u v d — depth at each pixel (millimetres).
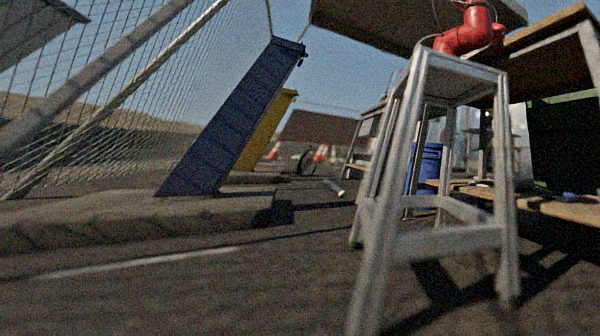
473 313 387
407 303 402
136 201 702
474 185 927
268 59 1074
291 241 639
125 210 607
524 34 749
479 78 632
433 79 766
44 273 418
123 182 1332
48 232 506
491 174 5056
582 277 541
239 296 390
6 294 358
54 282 395
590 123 1110
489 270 545
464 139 5300
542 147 1362
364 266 339
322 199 1227
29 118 449
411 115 476
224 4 1536
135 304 355
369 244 354
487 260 600
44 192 989
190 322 327
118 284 401
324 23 3110
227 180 1500
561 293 466
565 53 840
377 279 325
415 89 510
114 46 553
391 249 348
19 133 437
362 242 666
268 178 1638
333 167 3875
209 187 806
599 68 530
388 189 384
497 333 345
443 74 715
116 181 1348
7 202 818
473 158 5044
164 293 385
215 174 827
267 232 695
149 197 762
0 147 420
